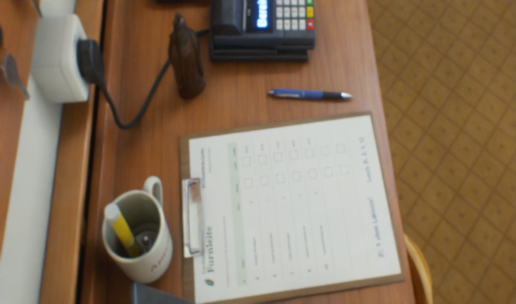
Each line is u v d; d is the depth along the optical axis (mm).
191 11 902
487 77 2045
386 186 769
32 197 578
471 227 1802
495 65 2067
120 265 647
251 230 740
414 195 1851
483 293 1712
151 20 895
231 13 814
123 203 672
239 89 838
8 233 519
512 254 1763
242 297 703
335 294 707
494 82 2035
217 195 762
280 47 843
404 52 2096
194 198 759
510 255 1761
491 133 1946
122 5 875
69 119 671
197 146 794
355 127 805
